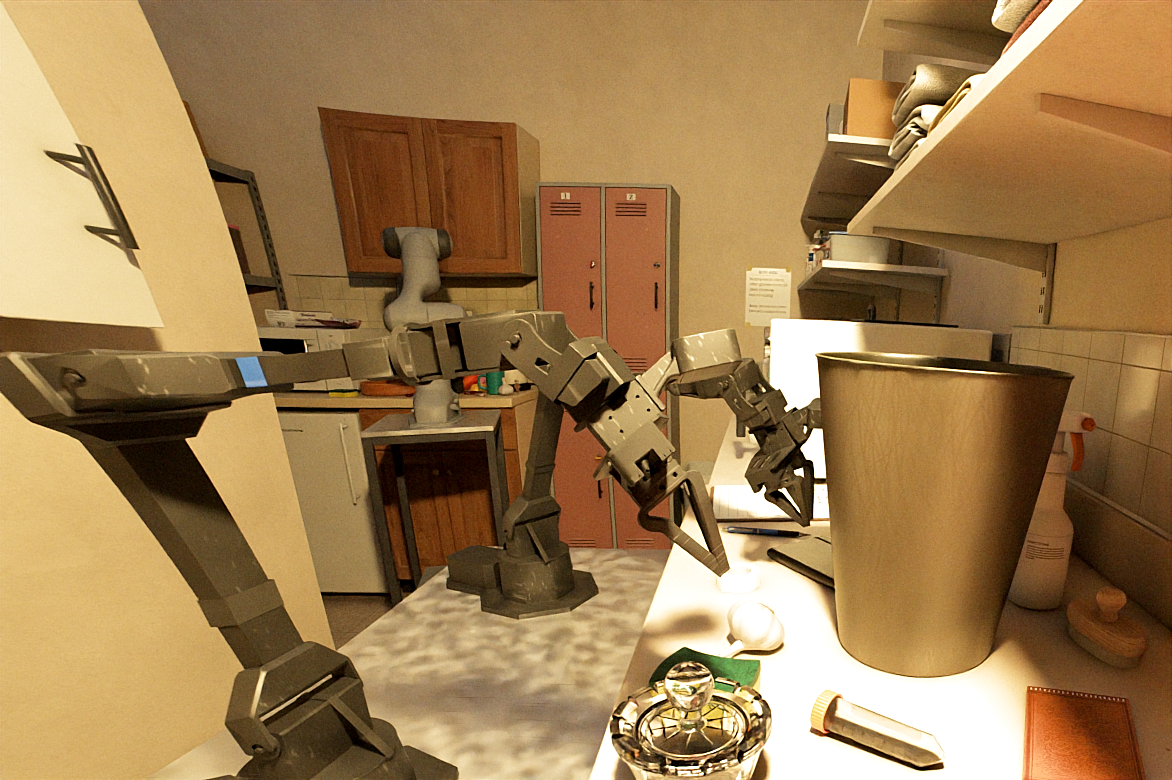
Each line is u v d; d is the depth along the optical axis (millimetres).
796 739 522
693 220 2880
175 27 2346
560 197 2479
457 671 833
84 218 886
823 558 885
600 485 2852
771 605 767
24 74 853
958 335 1294
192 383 395
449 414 1930
